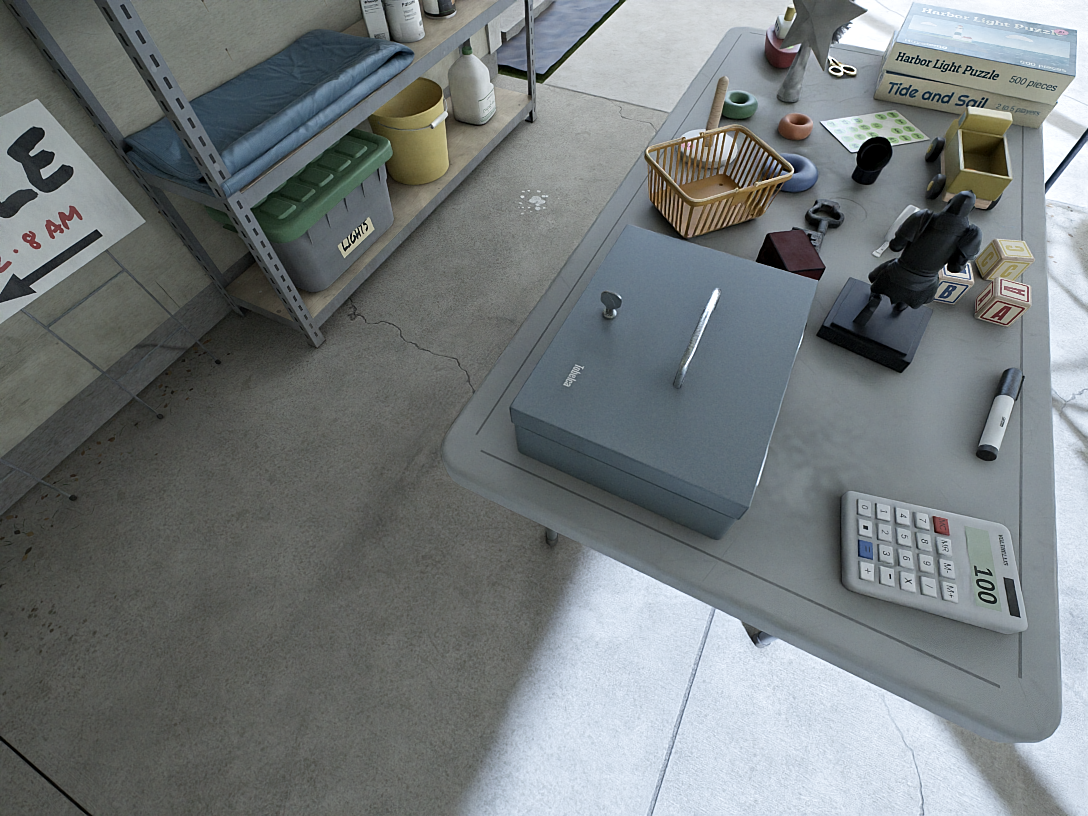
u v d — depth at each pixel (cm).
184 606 119.5
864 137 88.6
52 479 138.2
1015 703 42.7
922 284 56.0
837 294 68.7
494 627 115.8
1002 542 48.1
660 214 78.6
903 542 48.5
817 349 63.6
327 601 119.5
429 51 157.7
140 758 103.5
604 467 49.4
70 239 119.9
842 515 51.3
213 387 154.0
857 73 101.4
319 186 147.2
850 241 74.4
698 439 46.5
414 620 116.9
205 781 101.2
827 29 85.2
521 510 54.9
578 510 52.7
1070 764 100.1
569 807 98.0
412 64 153.4
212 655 113.7
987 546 48.0
